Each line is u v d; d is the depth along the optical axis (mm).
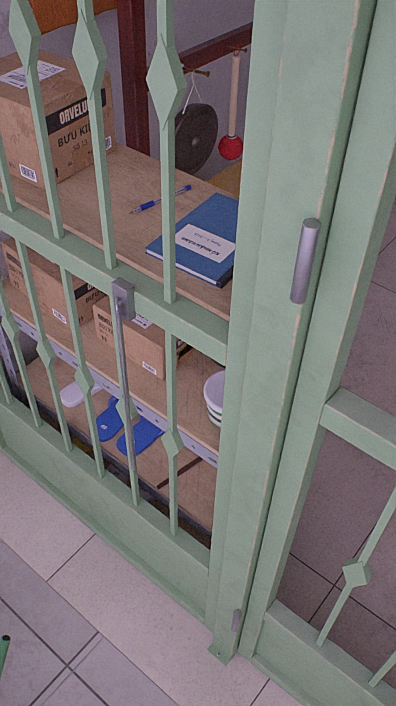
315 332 655
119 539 1641
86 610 1563
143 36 1317
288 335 656
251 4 1905
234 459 893
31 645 1501
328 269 593
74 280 1307
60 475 1658
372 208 521
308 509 1772
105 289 894
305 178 524
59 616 1552
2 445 1835
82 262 893
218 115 2061
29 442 1673
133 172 1177
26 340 1850
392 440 681
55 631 1526
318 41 445
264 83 519
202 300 926
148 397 1257
